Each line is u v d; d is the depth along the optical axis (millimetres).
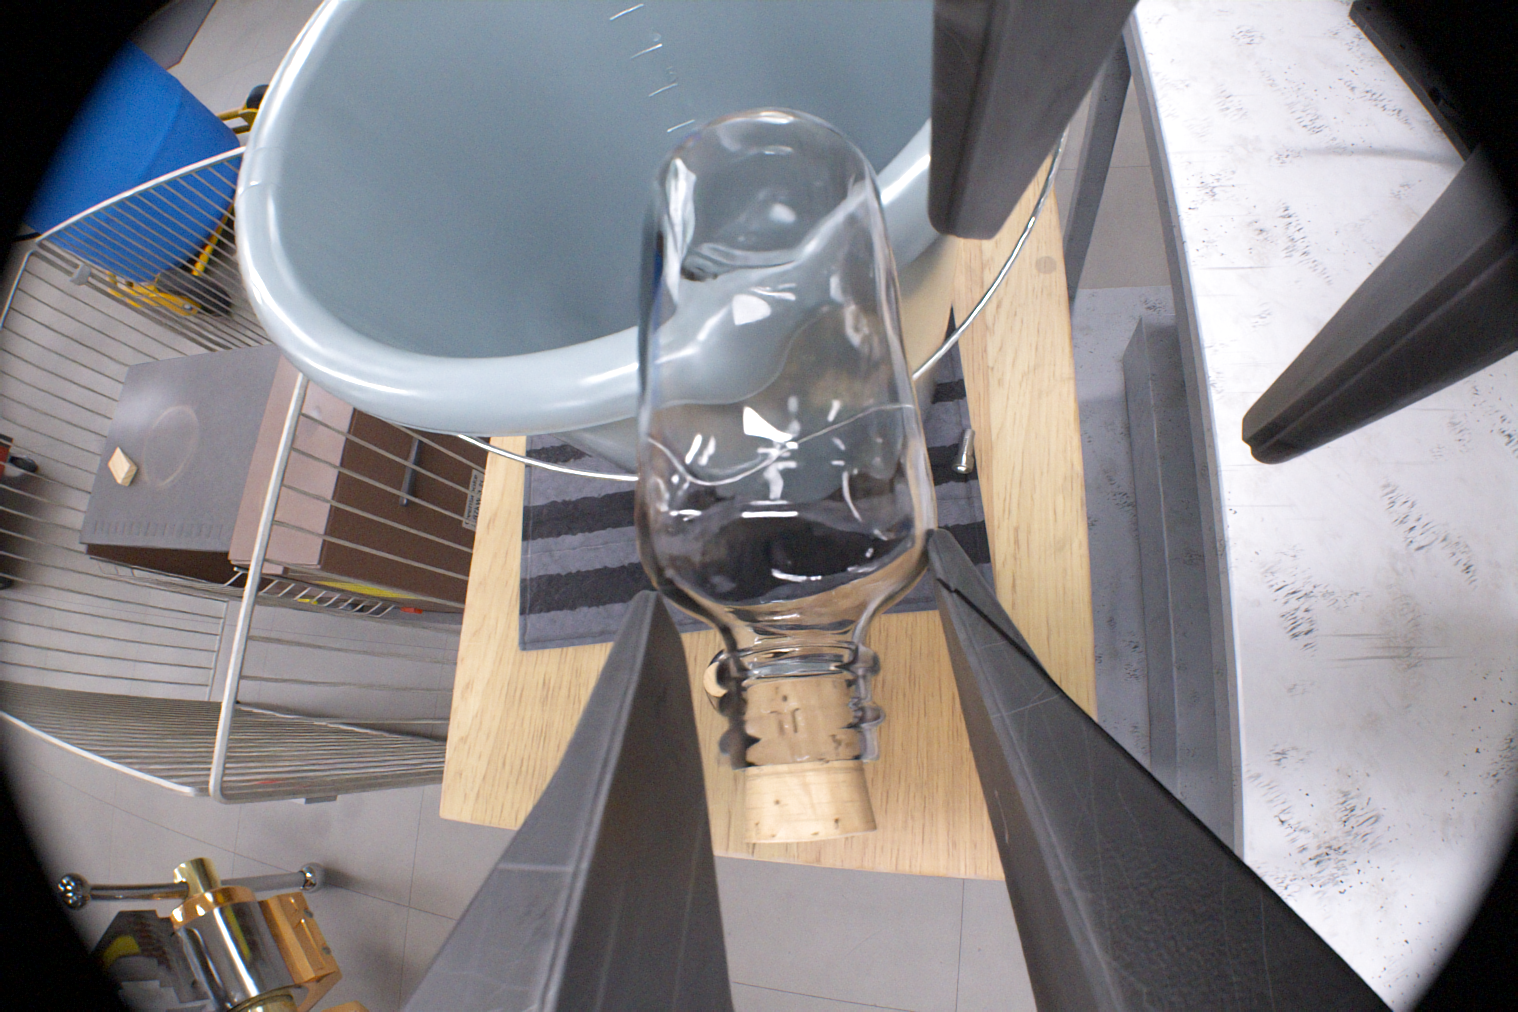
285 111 236
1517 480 307
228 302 1602
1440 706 295
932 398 400
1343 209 366
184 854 1265
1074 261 807
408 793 1173
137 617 1462
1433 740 292
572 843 63
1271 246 372
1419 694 299
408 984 1083
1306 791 303
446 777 444
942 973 908
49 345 1914
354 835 1178
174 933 808
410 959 1094
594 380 163
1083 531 386
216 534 832
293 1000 905
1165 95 413
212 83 2045
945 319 316
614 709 76
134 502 897
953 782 370
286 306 198
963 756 372
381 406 182
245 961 847
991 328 430
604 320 442
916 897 943
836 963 944
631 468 304
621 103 362
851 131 367
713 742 407
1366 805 294
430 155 303
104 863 1321
